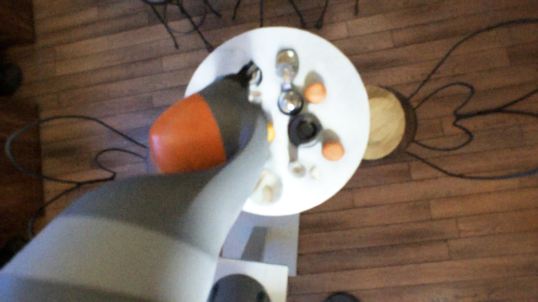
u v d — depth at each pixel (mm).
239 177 192
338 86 562
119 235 112
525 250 1145
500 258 1154
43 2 1549
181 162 227
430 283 1180
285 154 559
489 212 1174
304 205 551
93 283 95
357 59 1299
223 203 171
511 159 1180
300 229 1267
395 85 1267
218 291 599
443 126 1226
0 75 1469
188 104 237
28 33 1499
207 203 156
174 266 119
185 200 144
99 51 1478
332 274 1233
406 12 1289
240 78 386
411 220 1211
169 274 115
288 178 559
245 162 203
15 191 1299
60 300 87
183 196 145
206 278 142
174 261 120
